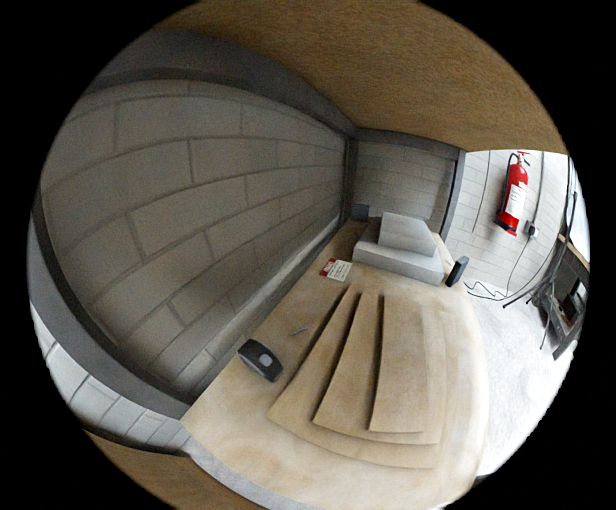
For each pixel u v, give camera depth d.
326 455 0.125
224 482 0.112
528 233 0.402
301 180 0.491
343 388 0.203
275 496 0.104
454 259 0.826
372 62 0.131
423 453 0.088
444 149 0.532
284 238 0.494
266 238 0.414
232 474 0.145
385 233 0.506
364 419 0.158
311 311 0.366
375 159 0.789
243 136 0.248
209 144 0.196
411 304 0.326
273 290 0.509
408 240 0.480
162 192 0.159
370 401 0.180
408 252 0.493
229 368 0.242
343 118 0.490
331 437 0.145
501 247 0.598
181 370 0.227
